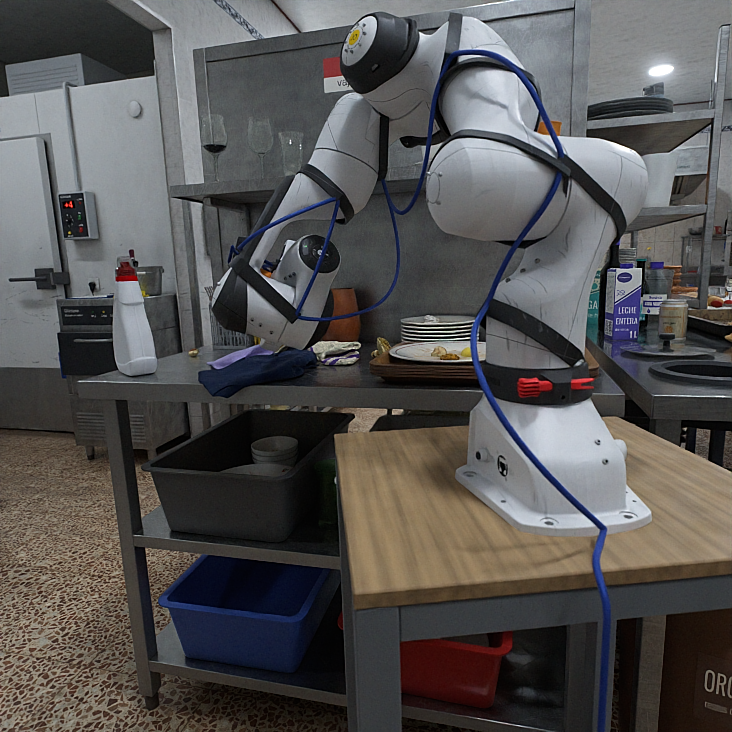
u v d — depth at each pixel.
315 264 0.807
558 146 0.525
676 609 0.454
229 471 1.438
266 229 0.752
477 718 1.114
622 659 1.173
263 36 4.042
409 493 0.599
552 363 0.564
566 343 0.560
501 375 0.584
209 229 1.675
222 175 1.637
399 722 0.444
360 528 0.522
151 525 1.295
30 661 1.535
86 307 2.983
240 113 1.587
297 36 1.498
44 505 2.593
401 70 0.711
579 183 0.534
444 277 1.527
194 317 3.230
